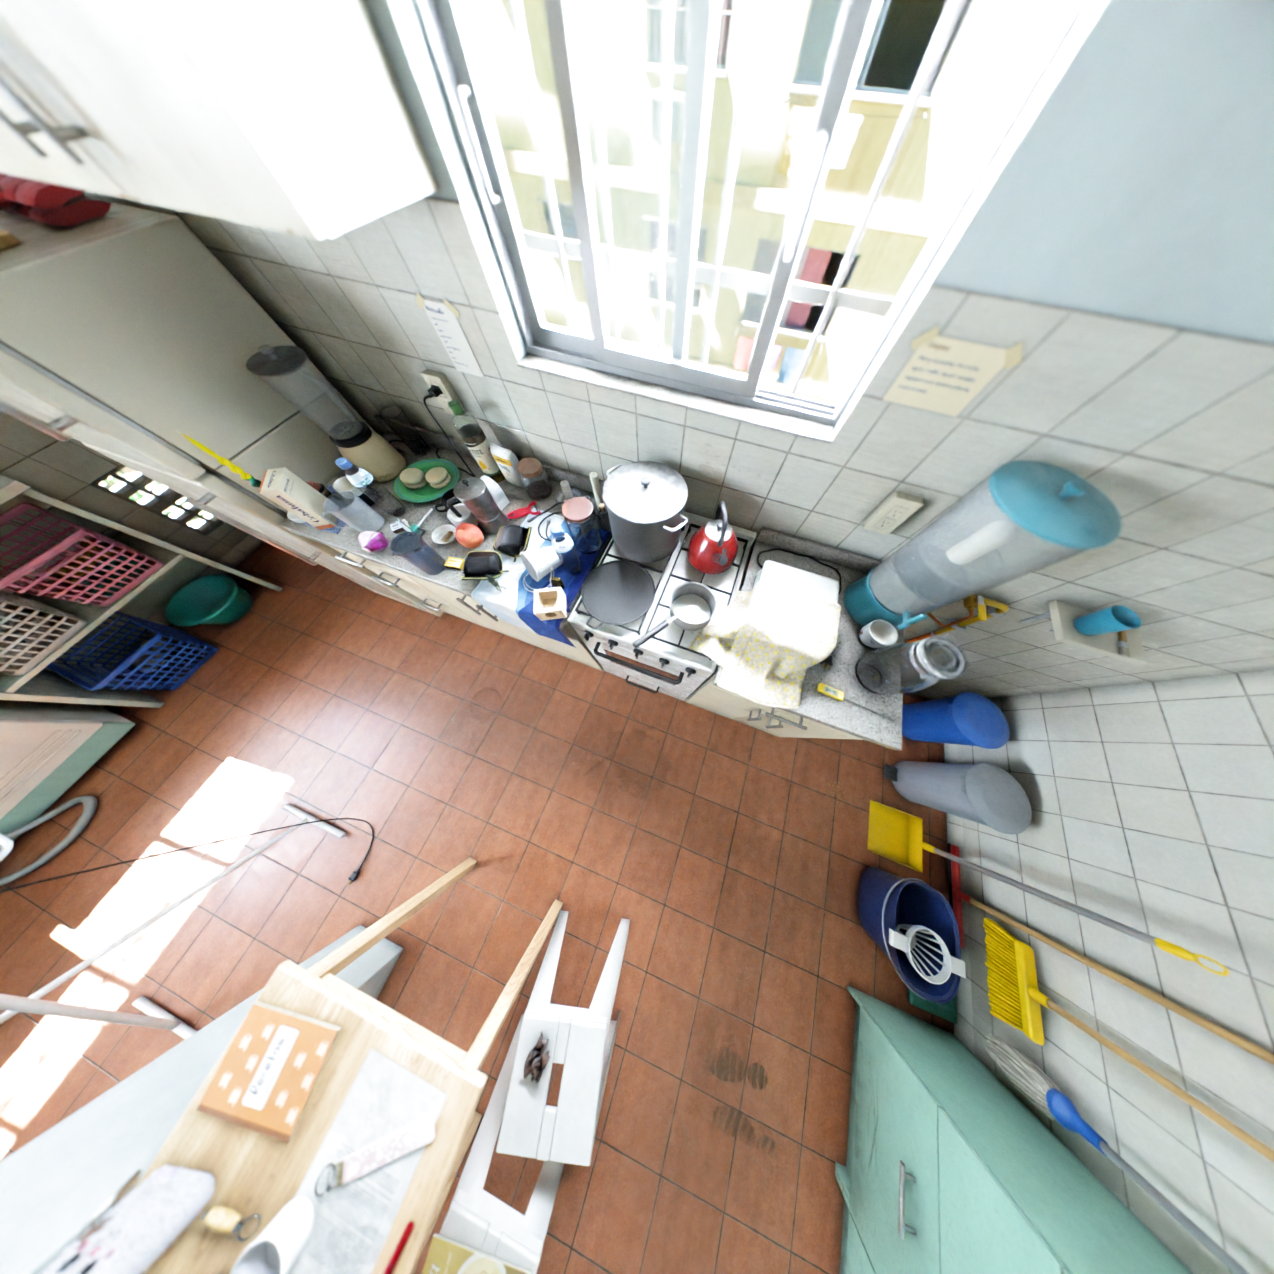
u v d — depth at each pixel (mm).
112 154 413
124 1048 1085
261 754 1486
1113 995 845
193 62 309
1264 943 682
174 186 422
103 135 396
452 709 1595
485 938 1228
